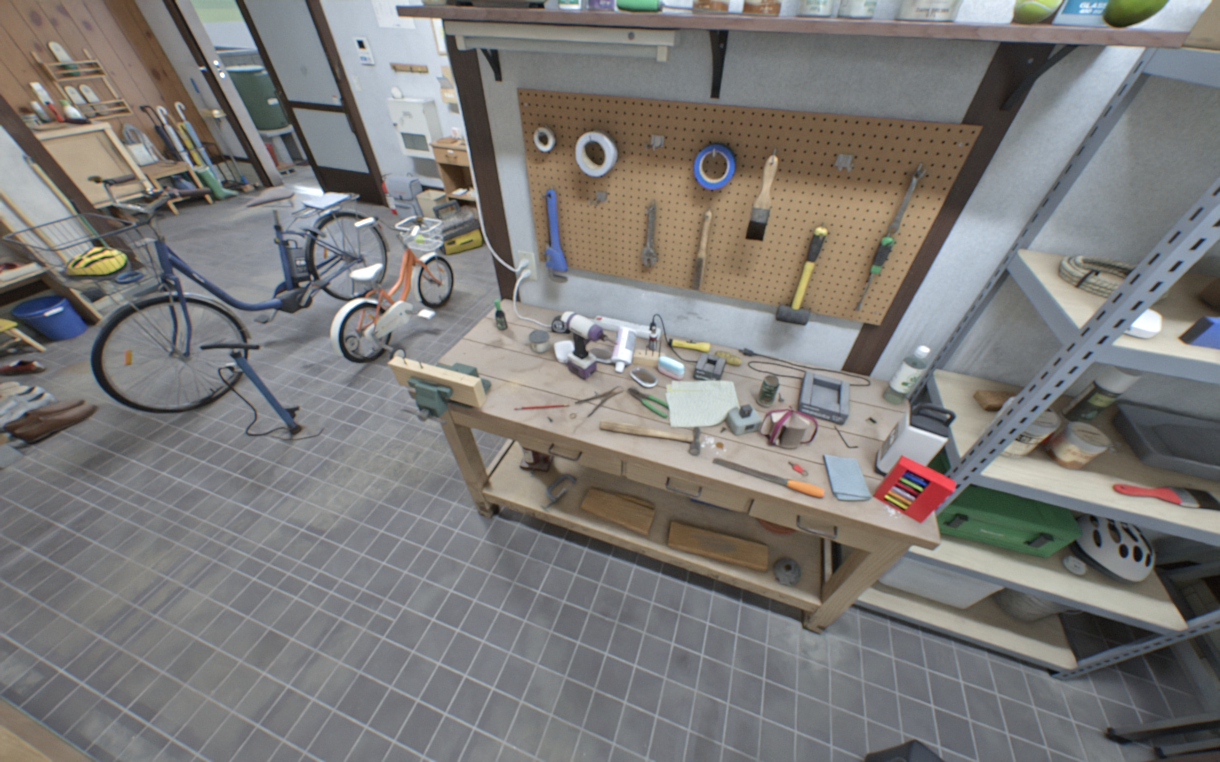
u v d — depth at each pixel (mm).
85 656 1531
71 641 1565
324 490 2061
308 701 1446
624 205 1354
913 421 1032
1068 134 936
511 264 1684
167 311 3180
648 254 1411
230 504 1995
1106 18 711
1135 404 1255
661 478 1278
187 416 2401
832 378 1389
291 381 2636
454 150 3723
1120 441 1161
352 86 4014
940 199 1070
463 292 3468
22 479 2074
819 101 1042
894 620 1674
